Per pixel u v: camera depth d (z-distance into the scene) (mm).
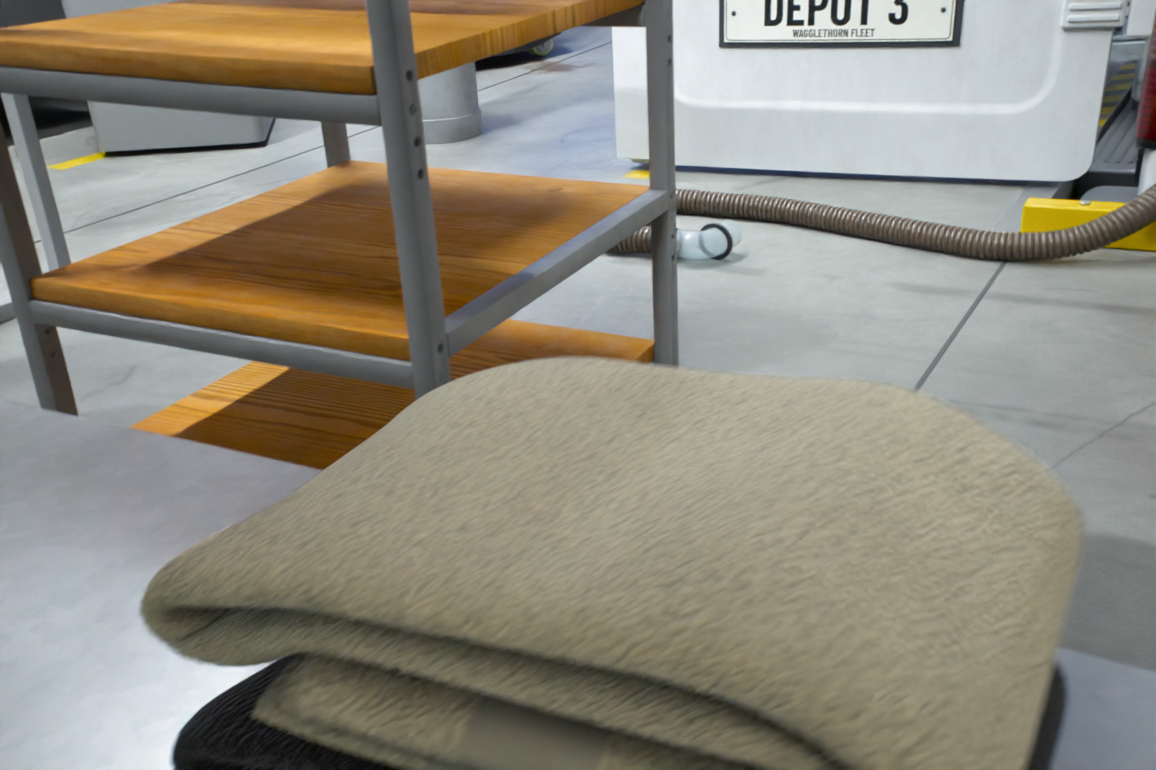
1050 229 1893
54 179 2617
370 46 997
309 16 1175
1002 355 1536
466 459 361
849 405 365
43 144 2924
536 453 364
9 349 1740
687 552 296
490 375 427
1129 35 2021
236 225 1336
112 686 538
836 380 389
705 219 2138
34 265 1205
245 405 1368
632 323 1706
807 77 2265
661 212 1366
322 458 1239
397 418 421
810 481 322
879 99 2228
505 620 290
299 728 325
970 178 2265
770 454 341
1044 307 1673
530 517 330
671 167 1374
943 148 2212
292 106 965
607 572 295
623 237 1288
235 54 984
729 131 2361
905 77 2196
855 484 322
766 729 267
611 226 1262
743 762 280
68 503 689
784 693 261
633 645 276
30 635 577
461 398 406
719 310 1733
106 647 564
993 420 1376
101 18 1198
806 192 2253
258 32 1090
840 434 347
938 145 2213
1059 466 1276
